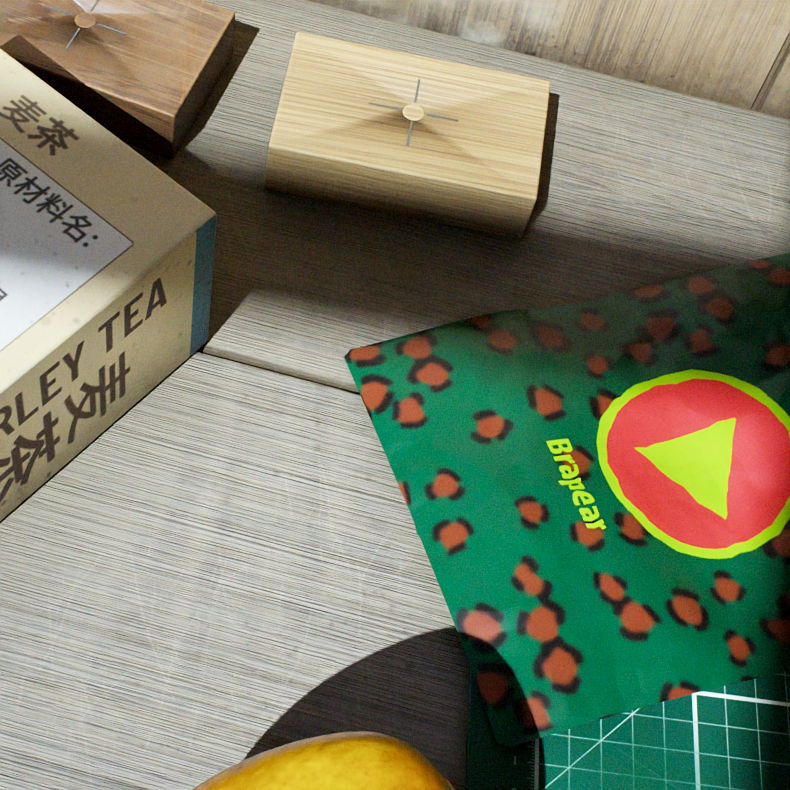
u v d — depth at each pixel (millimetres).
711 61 591
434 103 552
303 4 606
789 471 494
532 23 598
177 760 443
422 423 498
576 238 557
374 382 510
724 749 455
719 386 514
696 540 489
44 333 430
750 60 586
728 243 562
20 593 466
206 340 516
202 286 484
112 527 480
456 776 448
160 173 464
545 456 491
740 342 520
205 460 495
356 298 534
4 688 450
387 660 465
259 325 524
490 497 481
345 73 556
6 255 443
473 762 446
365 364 515
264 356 518
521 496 481
